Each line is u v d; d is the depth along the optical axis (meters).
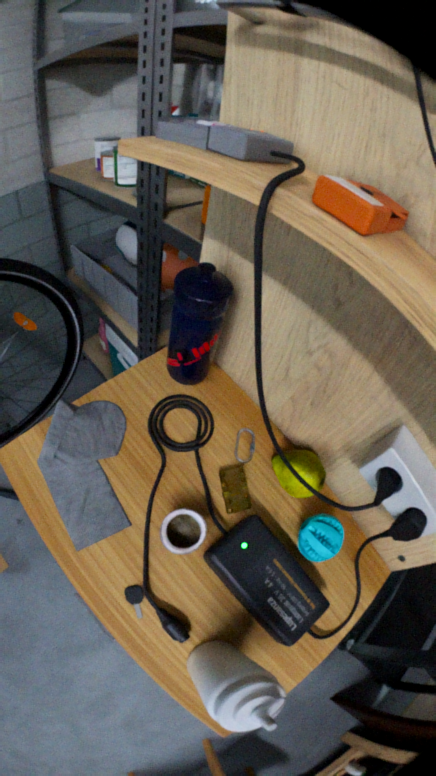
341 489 0.388
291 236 0.254
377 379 0.256
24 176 0.688
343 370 0.295
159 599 0.343
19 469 0.424
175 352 0.440
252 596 0.303
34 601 1.010
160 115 0.291
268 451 0.446
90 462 0.429
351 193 0.095
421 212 0.114
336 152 0.143
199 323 0.374
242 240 0.314
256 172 0.141
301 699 0.734
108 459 0.436
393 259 0.102
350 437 0.331
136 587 0.348
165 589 0.350
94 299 1.014
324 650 0.285
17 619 0.960
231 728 0.133
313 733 0.575
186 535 0.373
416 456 0.224
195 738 0.673
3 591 1.016
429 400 0.201
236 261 0.344
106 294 0.976
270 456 0.442
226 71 0.137
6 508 1.197
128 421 0.466
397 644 0.655
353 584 0.335
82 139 0.680
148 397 0.486
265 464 0.435
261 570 0.318
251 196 0.141
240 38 0.079
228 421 0.469
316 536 0.325
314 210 0.116
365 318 0.234
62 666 0.870
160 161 0.174
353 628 0.898
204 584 0.353
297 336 0.332
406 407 0.233
